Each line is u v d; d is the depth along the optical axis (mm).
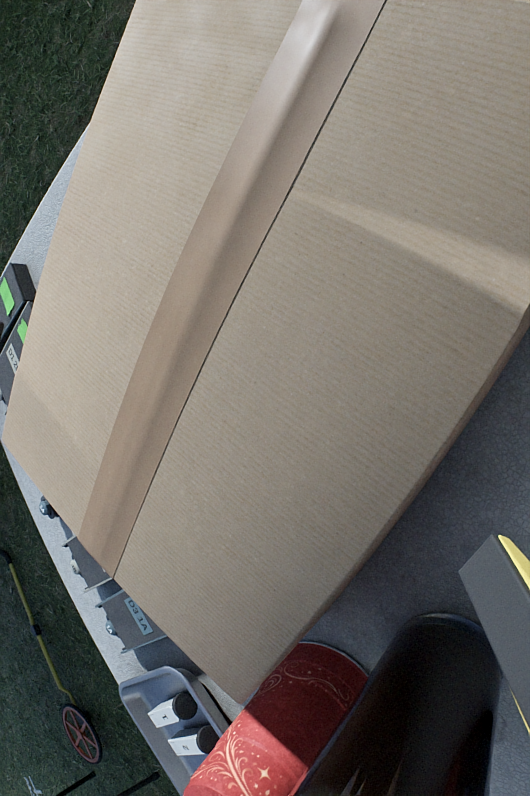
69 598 1801
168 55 164
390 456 134
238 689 180
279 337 150
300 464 151
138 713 355
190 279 166
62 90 1519
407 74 116
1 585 2185
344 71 126
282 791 178
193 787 181
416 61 114
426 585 224
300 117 136
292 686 233
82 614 410
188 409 175
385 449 135
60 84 1522
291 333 148
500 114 105
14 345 390
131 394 190
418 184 120
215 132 155
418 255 123
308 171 138
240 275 155
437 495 217
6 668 2387
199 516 178
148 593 202
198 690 311
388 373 132
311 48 128
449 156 114
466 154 111
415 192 121
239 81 147
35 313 229
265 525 161
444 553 217
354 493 142
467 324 118
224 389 164
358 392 137
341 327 138
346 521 144
